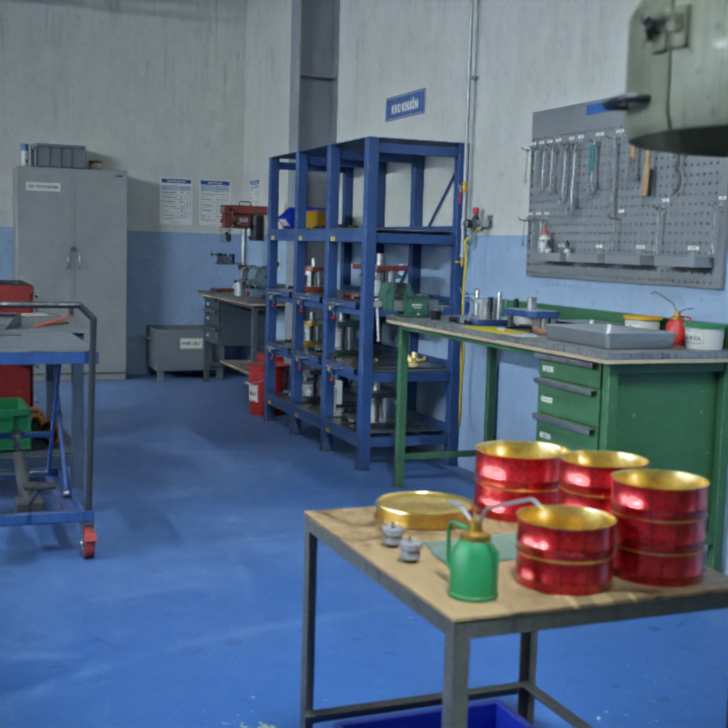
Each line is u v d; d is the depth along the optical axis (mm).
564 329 4225
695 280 4326
